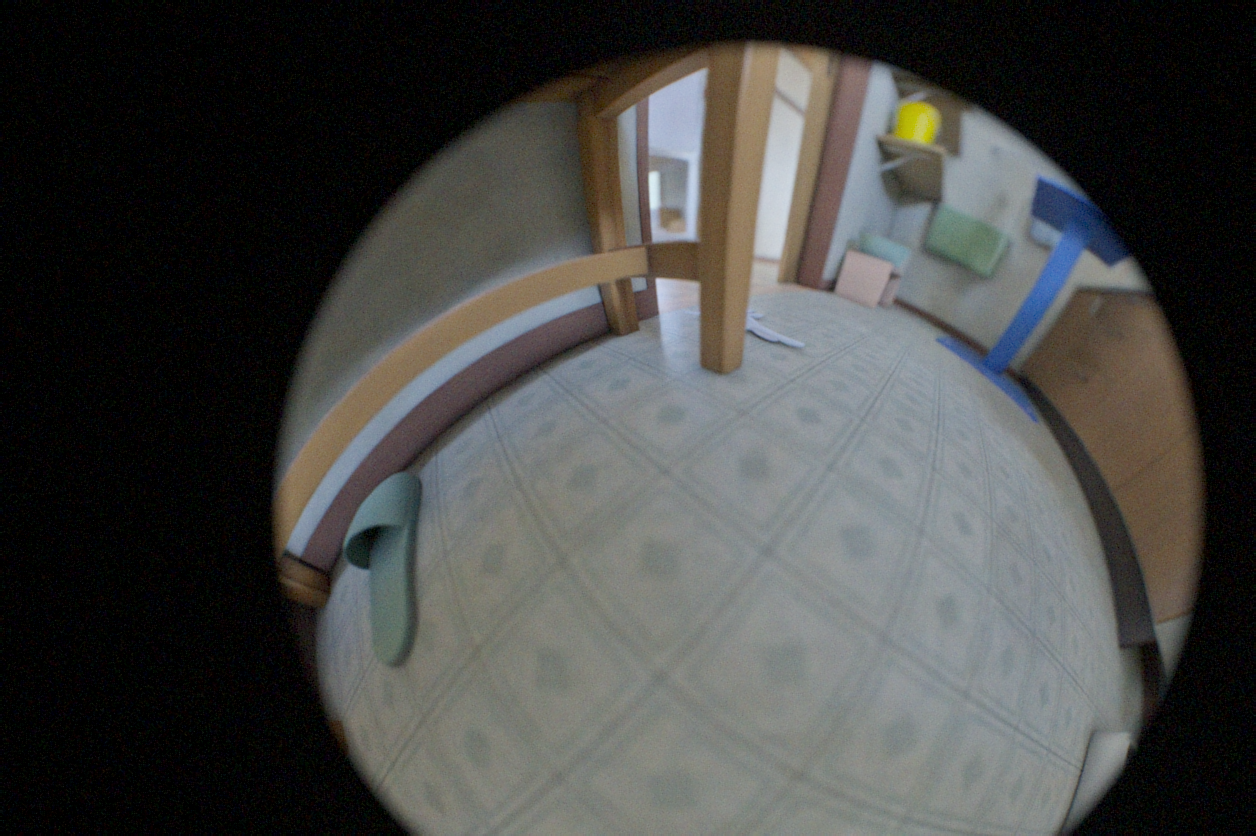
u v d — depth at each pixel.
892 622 0.126
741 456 0.186
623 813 0.056
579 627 0.110
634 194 0.164
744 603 0.129
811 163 0.298
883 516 0.169
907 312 0.994
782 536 0.153
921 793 0.061
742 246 0.136
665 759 0.079
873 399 0.263
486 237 0.084
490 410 0.205
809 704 0.100
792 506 0.166
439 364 0.135
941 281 0.777
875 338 0.436
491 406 0.210
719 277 0.157
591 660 0.102
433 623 0.083
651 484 0.165
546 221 0.122
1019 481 0.232
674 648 0.112
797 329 0.378
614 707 0.090
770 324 0.377
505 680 0.083
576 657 0.101
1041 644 0.106
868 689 0.104
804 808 0.065
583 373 0.246
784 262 0.641
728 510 0.160
